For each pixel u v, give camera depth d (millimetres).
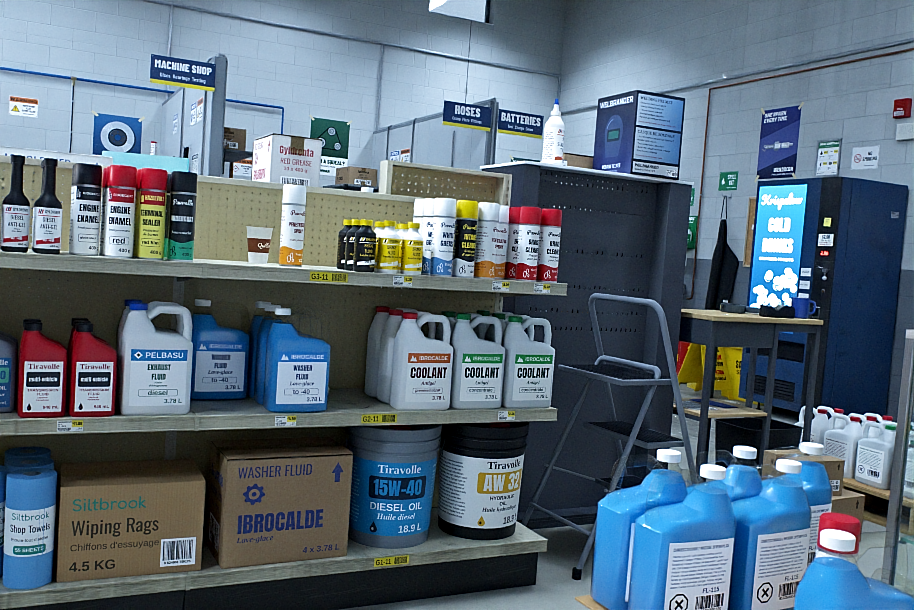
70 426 2186
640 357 3784
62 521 2232
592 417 3697
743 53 8146
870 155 6870
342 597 2605
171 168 2774
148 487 2313
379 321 2799
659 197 3729
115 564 2295
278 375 2422
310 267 2619
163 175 2253
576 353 3632
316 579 2564
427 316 2651
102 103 8654
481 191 3181
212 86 6372
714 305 8242
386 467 2641
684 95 8864
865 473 4068
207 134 6544
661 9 9240
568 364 3619
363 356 2966
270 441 2625
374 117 9927
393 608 2640
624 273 3707
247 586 2473
